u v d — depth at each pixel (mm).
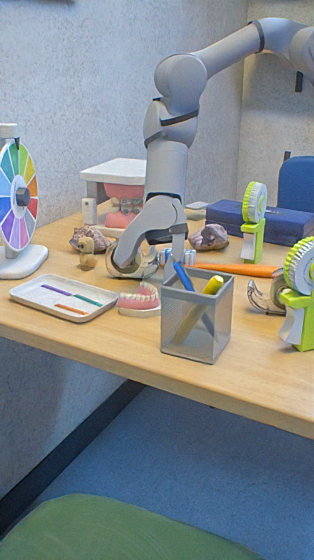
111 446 1597
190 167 1870
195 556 695
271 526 1324
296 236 1062
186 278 685
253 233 946
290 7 1971
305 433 576
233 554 698
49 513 761
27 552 700
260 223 961
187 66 738
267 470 1504
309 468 1511
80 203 1331
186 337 665
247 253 958
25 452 1333
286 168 1728
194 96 760
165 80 746
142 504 1389
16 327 763
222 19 1863
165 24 1526
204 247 1042
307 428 572
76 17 1180
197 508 1377
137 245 804
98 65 1285
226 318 715
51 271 955
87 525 741
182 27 1618
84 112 1273
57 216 1260
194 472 1497
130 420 1711
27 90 1090
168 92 756
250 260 985
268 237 1093
